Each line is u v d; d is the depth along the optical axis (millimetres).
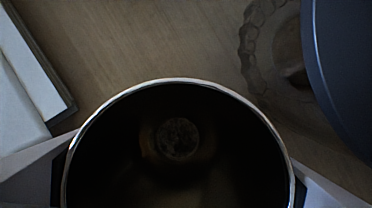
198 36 201
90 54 201
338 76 75
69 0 197
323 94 79
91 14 198
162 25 200
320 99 82
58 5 197
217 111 126
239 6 200
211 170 146
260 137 103
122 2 198
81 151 94
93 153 106
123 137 129
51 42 199
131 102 107
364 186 214
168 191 144
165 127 170
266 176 106
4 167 67
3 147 177
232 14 201
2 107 175
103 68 202
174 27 200
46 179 82
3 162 69
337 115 78
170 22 200
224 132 136
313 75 81
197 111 140
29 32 189
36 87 174
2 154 177
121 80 203
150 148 157
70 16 198
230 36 202
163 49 202
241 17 201
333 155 211
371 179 213
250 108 85
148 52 201
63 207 87
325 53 75
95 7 198
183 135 171
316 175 90
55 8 197
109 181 120
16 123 176
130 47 201
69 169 86
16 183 65
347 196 75
